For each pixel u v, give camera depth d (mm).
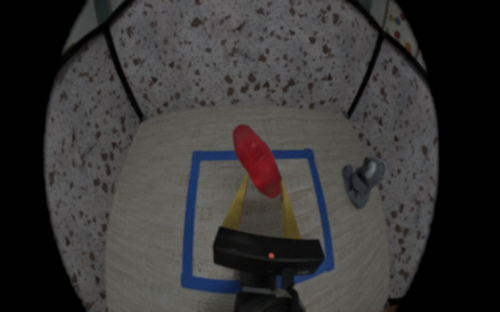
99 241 213
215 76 516
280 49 423
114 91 354
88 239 149
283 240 111
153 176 442
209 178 444
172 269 282
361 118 512
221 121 584
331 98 572
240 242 107
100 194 282
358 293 174
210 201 403
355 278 215
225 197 411
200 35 371
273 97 606
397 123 227
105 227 276
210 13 312
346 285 215
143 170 454
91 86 192
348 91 511
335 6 219
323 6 242
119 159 436
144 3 195
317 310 200
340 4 201
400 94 172
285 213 212
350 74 431
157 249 307
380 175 241
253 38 396
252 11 315
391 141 281
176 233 343
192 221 367
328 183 424
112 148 383
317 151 500
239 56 453
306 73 490
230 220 195
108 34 182
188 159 483
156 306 199
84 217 158
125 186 408
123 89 421
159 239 325
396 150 247
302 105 632
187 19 312
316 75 488
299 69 481
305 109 644
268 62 471
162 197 401
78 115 144
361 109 501
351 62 380
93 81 197
